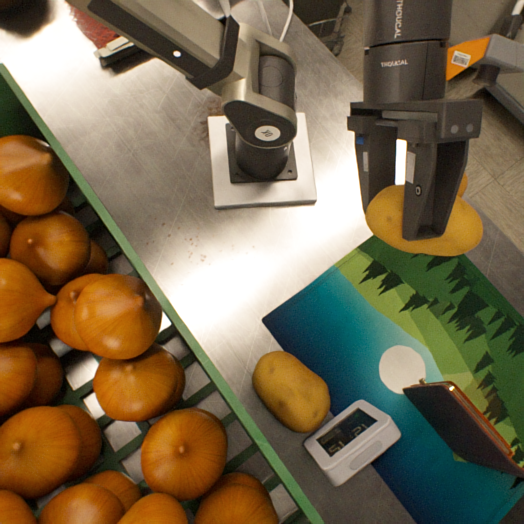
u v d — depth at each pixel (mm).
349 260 554
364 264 554
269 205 567
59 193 404
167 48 367
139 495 422
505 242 579
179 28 357
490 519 475
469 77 1784
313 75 638
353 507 470
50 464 352
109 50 604
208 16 387
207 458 361
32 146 385
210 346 511
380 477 481
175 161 580
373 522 467
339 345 521
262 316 526
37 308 381
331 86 635
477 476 488
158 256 539
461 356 527
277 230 561
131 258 340
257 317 525
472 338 535
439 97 297
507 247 577
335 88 634
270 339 518
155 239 545
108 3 326
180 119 600
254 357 510
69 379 483
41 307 384
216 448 370
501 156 1679
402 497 476
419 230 319
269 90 429
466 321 541
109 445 465
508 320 545
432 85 290
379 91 299
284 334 520
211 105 610
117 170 570
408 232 311
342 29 1617
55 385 443
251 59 419
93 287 354
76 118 589
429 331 534
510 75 1537
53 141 366
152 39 358
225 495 365
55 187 397
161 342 505
